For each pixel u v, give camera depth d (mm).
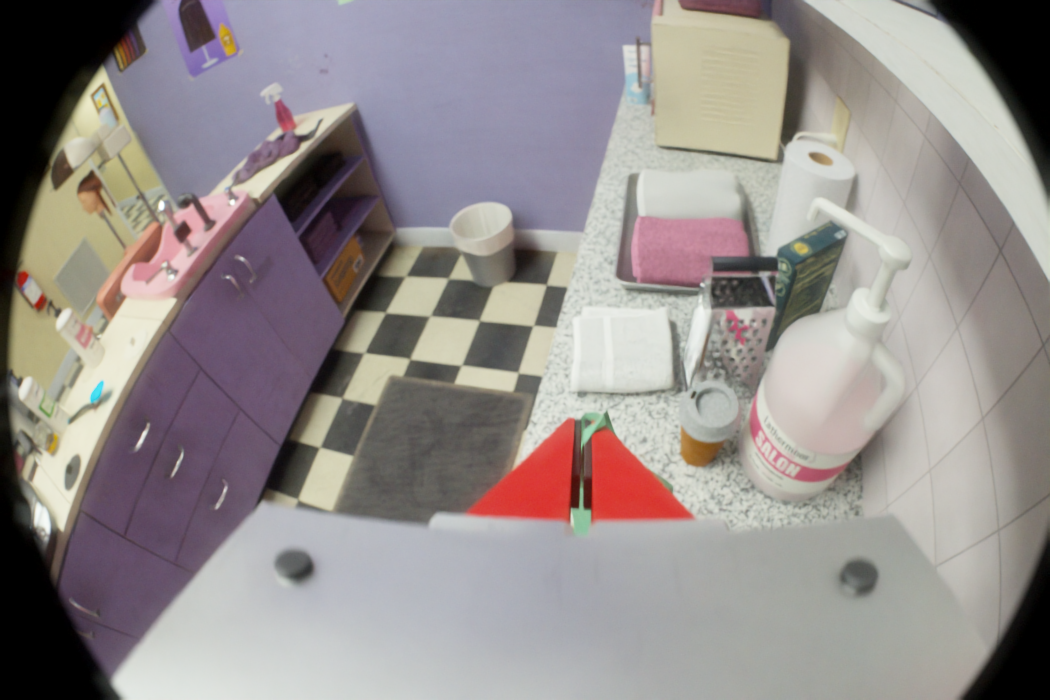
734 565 59
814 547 59
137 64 1499
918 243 433
